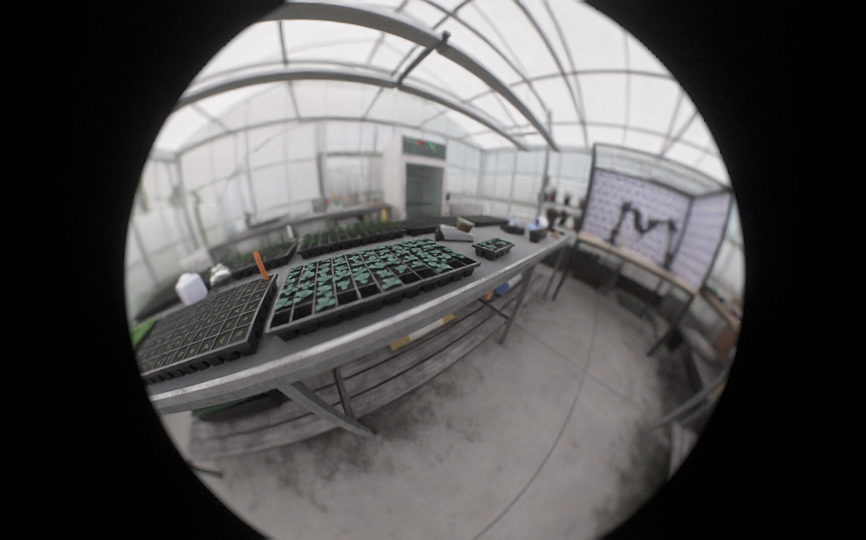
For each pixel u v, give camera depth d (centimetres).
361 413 48.8
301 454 35.6
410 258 44.0
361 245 69.8
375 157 306.0
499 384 84.4
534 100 123.8
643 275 134.1
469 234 75.0
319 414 27.6
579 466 28.8
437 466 44.6
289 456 31.8
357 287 31.5
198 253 65.7
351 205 966.7
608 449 28.3
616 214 124.3
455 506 26.7
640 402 40.0
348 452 44.9
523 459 42.6
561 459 36.3
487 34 50.4
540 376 85.2
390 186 213.5
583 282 204.7
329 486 26.9
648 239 94.5
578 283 201.3
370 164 307.9
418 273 38.8
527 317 139.8
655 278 115.4
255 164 156.2
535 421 59.6
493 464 43.4
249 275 39.8
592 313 137.5
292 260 54.2
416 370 70.6
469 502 28.0
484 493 31.1
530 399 72.3
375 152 297.0
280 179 205.7
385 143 303.5
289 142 181.2
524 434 54.4
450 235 74.6
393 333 27.7
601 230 148.3
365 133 265.3
